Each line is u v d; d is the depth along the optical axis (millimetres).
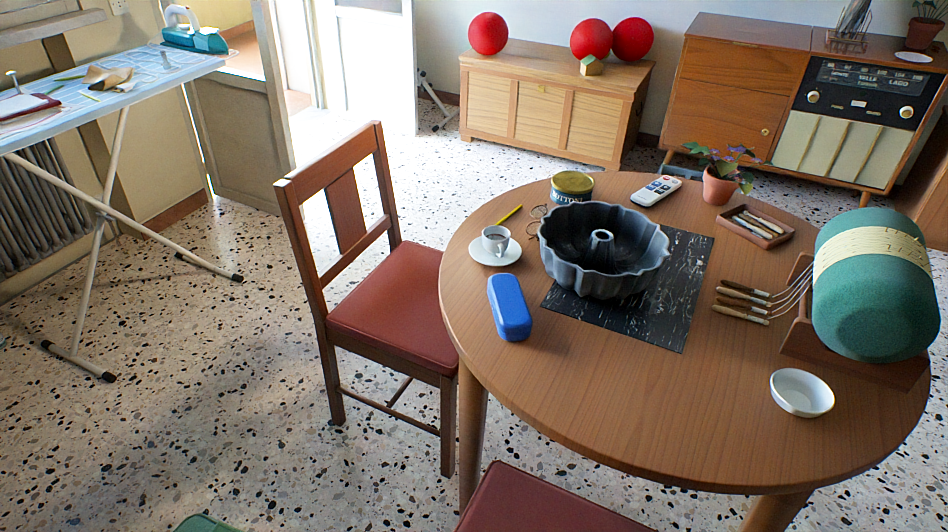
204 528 1248
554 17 3242
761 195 2968
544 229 1221
